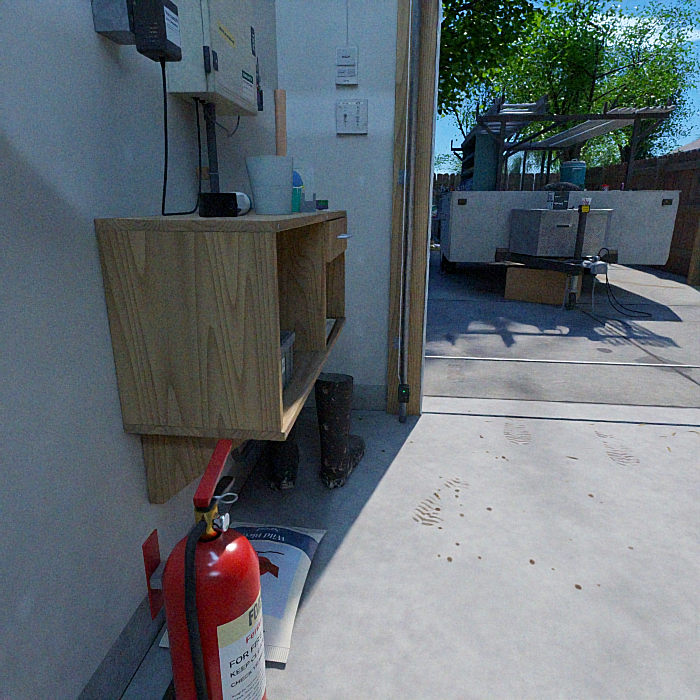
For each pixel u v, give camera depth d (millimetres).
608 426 2065
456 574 1243
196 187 1186
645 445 1906
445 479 1665
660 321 3877
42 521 713
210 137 1159
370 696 938
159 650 1032
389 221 1972
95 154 803
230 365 850
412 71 1695
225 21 1058
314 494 1577
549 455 1826
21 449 669
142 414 896
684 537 1387
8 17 625
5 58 622
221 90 1048
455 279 5921
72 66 743
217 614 718
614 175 8482
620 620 1111
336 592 1184
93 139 797
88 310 798
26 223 664
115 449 888
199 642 707
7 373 640
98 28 790
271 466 1581
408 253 1868
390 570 1255
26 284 667
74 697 801
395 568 1262
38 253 687
